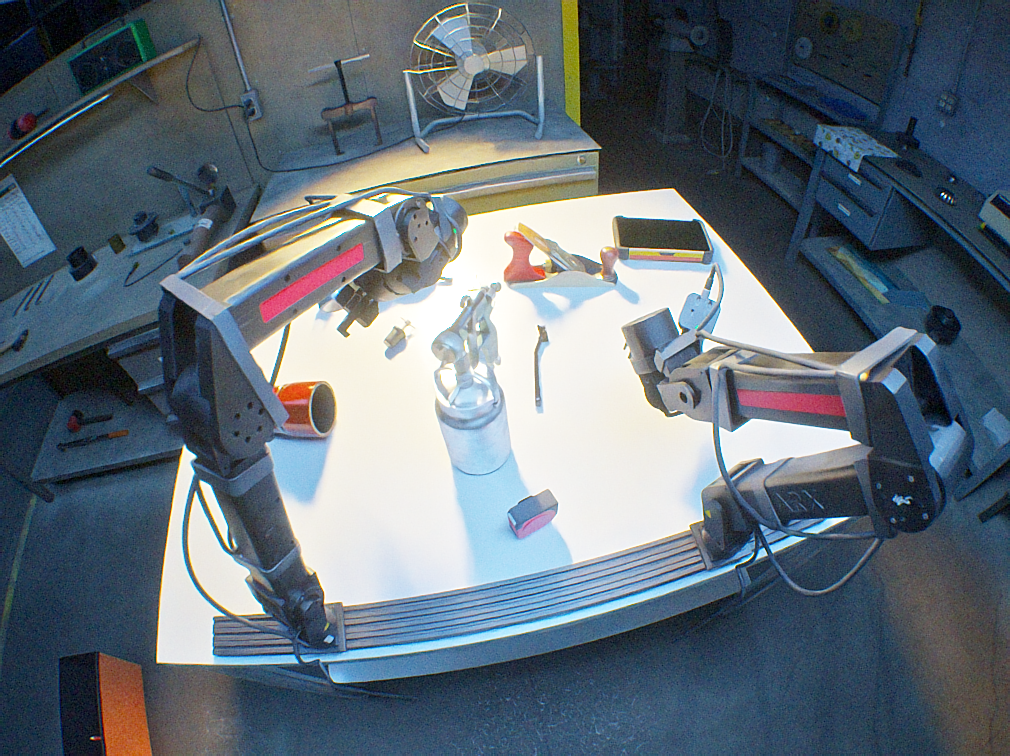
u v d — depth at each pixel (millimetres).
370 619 542
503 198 1331
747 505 403
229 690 1199
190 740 1058
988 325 1567
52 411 2133
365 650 533
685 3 3266
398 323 922
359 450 737
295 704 1188
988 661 929
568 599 547
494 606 549
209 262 313
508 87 1545
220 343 270
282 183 1326
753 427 704
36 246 1339
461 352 531
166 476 1785
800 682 1105
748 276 945
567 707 1175
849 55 1873
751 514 404
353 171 1297
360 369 851
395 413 780
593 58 4117
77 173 1221
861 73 1853
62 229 1352
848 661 1108
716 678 1171
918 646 1065
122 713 981
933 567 1230
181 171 1411
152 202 1454
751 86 2536
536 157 1263
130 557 1517
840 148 1638
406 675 1075
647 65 4413
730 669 1182
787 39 2349
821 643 1171
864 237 1722
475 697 1214
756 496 422
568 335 864
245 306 299
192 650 518
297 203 1204
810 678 1105
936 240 1805
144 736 1014
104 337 1108
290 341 920
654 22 3056
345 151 1428
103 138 1177
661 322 506
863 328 2041
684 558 565
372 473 708
